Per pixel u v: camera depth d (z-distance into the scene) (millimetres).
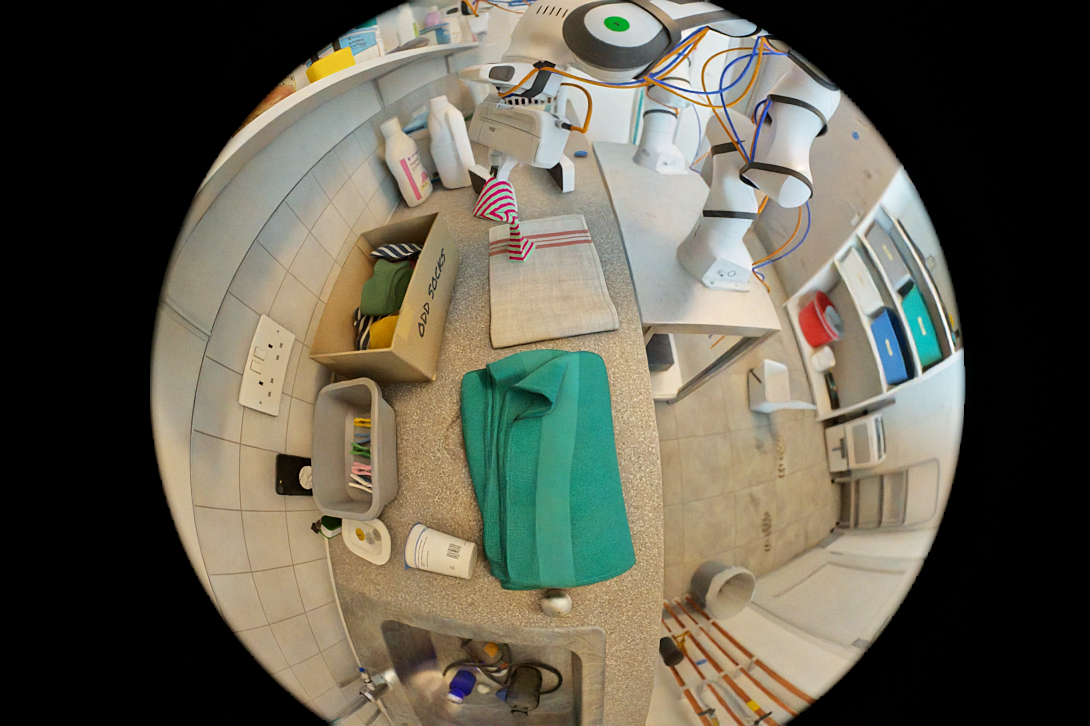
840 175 575
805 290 1244
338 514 262
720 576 815
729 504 1133
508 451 334
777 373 1235
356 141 322
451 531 338
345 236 407
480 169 475
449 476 364
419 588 305
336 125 235
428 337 381
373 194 466
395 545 327
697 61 510
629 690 231
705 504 1144
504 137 246
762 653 387
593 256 470
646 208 640
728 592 863
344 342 375
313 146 209
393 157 400
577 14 60
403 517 342
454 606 297
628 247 586
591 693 232
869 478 810
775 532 1048
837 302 1114
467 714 266
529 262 471
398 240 411
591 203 536
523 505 311
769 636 461
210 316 117
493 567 302
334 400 343
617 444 374
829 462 1116
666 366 1144
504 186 328
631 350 417
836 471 1108
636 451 370
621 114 1012
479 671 363
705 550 1066
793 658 260
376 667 224
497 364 360
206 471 97
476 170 475
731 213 369
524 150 239
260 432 222
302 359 330
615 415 387
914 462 408
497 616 294
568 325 412
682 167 715
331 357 294
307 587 219
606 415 353
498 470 332
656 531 332
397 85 344
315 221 303
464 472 365
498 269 469
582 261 466
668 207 645
